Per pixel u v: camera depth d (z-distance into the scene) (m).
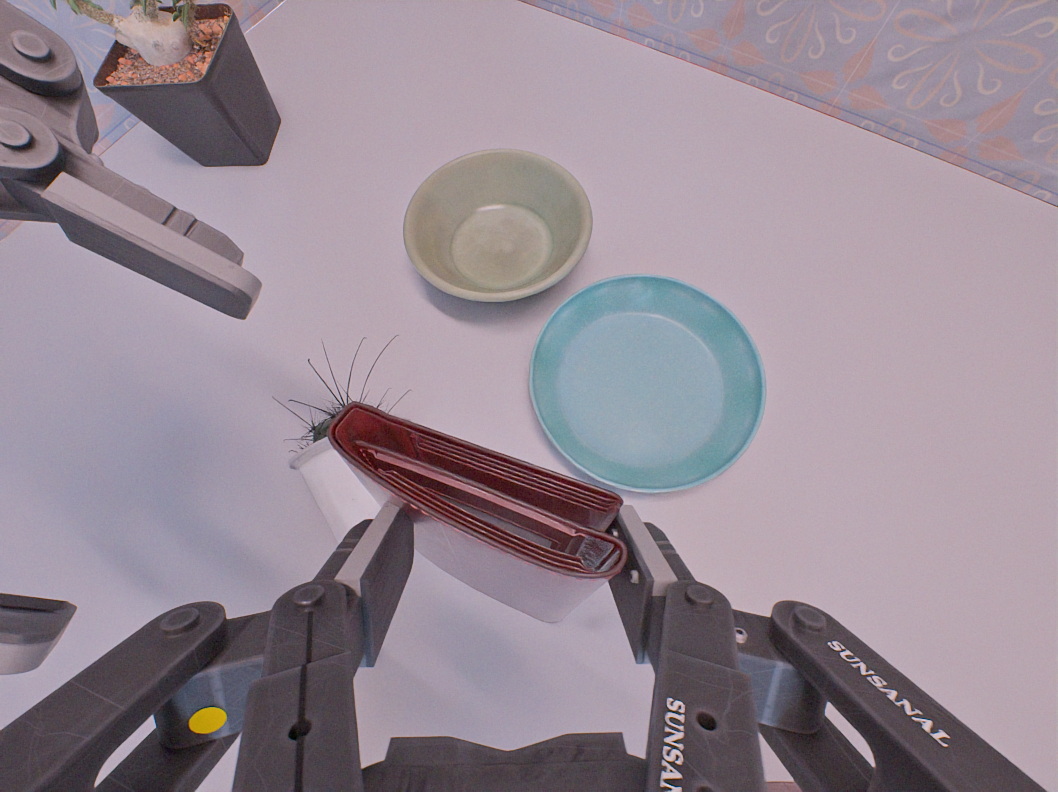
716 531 0.246
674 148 0.339
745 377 0.259
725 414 0.260
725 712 0.050
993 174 0.313
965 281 0.289
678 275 0.301
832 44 0.304
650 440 0.260
